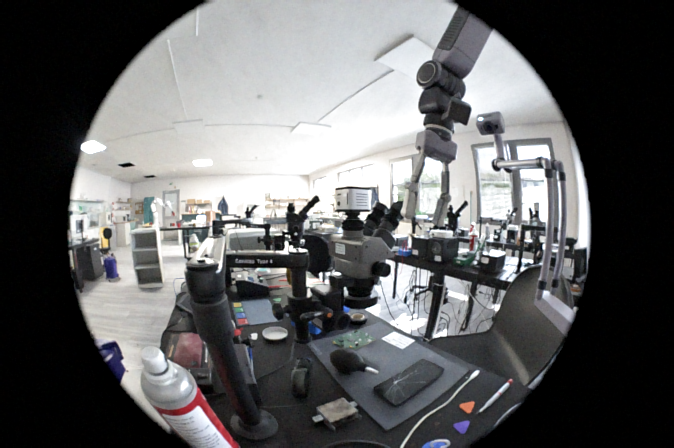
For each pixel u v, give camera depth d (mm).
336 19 1008
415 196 255
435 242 1281
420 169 247
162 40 689
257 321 607
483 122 401
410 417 225
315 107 2921
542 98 1087
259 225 1250
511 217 2018
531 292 516
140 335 1146
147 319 1455
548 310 176
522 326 491
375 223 566
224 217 8533
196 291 167
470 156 3200
